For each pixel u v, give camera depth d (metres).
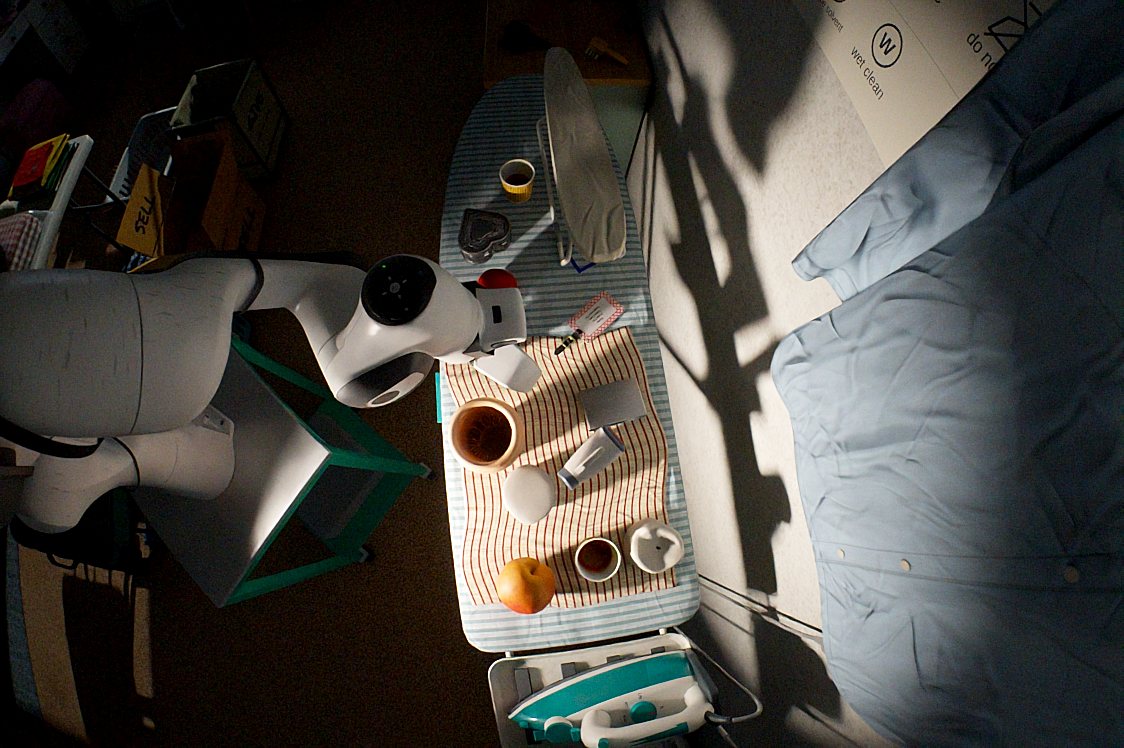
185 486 0.524
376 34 2.181
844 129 0.473
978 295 0.221
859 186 0.462
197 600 1.069
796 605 0.601
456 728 1.081
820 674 0.515
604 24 1.173
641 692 0.504
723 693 0.869
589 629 0.580
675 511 0.666
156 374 0.203
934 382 0.268
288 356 1.484
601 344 0.754
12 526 0.557
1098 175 0.139
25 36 1.286
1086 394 0.155
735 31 0.687
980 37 0.272
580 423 0.701
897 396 0.304
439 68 2.115
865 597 0.330
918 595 0.269
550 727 0.457
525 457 0.669
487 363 0.576
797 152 0.573
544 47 1.093
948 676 0.213
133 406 0.189
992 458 0.213
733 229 0.789
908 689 0.242
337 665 1.101
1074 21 0.148
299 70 2.023
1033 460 0.183
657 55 1.089
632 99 1.163
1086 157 0.148
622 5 1.225
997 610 0.194
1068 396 0.166
